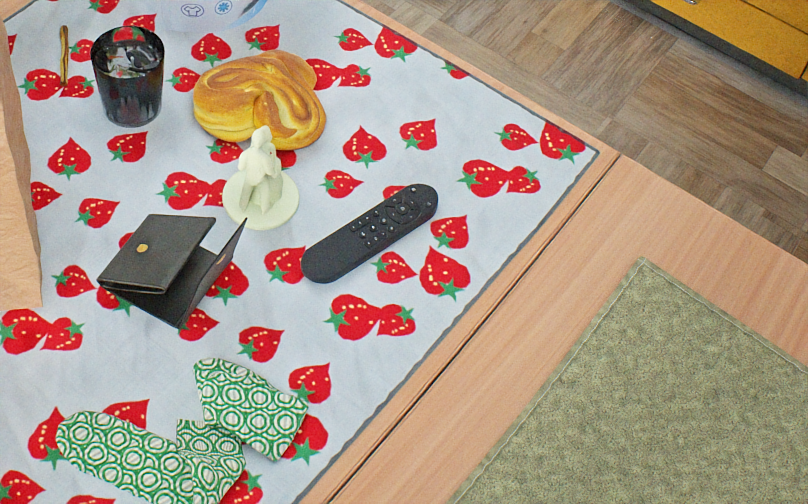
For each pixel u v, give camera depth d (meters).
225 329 1.100
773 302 1.107
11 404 1.043
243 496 0.978
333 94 1.322
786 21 2.269
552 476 0.980
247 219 1.188
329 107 1.307
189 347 1.087
